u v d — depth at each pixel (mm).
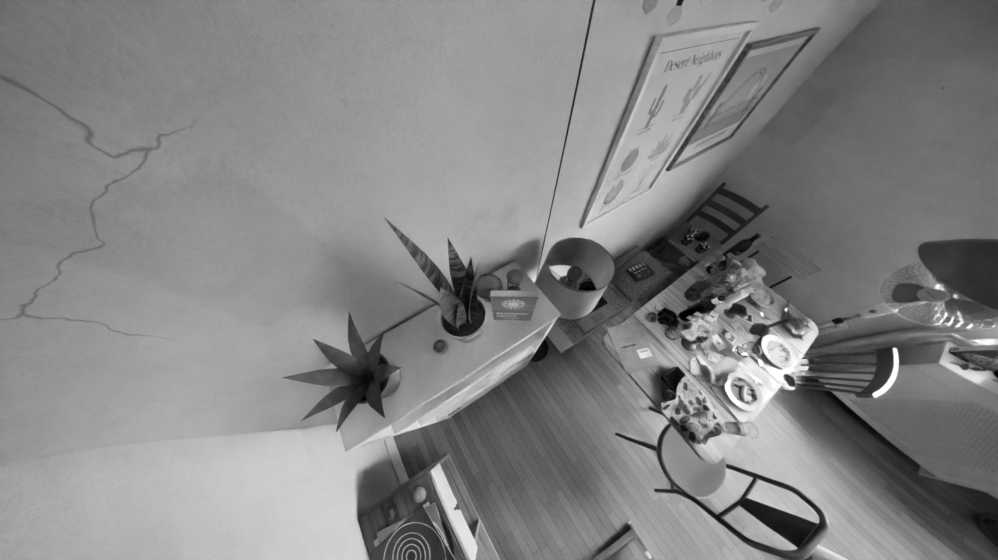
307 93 250
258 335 482
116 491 426
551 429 1709
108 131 180
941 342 1173
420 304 774
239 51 194
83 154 180
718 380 1144
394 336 761
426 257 466
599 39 389
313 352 643
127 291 277
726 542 1292
